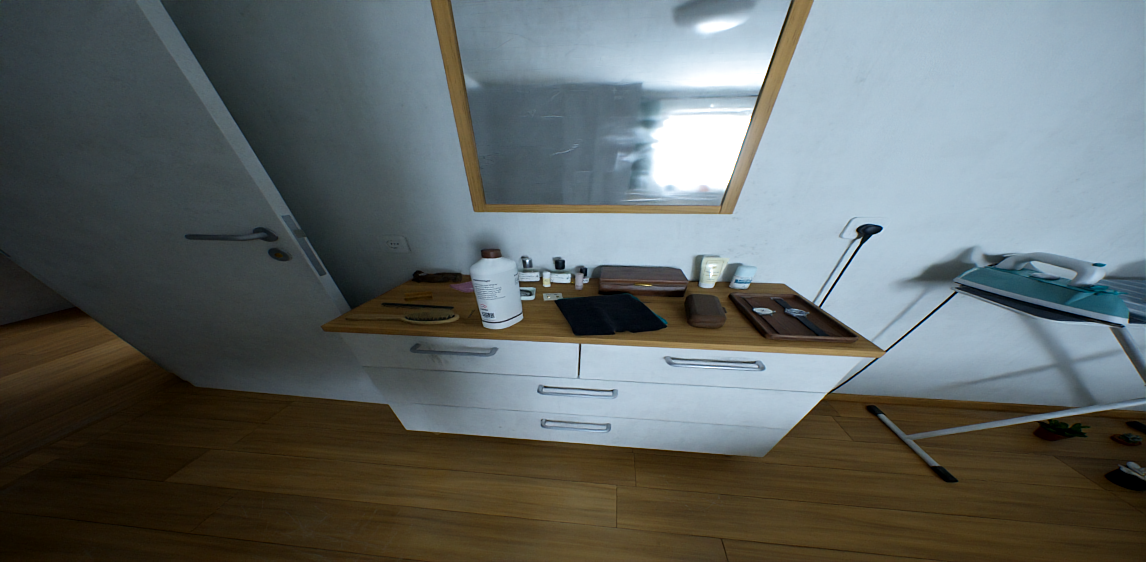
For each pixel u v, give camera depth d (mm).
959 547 821
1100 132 668
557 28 631
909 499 942
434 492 967
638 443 988
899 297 988
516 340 691
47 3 519
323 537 849
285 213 766
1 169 755
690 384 760
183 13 680
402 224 981
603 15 612
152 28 525
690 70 655
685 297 880
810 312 773
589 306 776
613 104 708
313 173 896
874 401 1329
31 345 1805
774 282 994
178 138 648
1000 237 834
